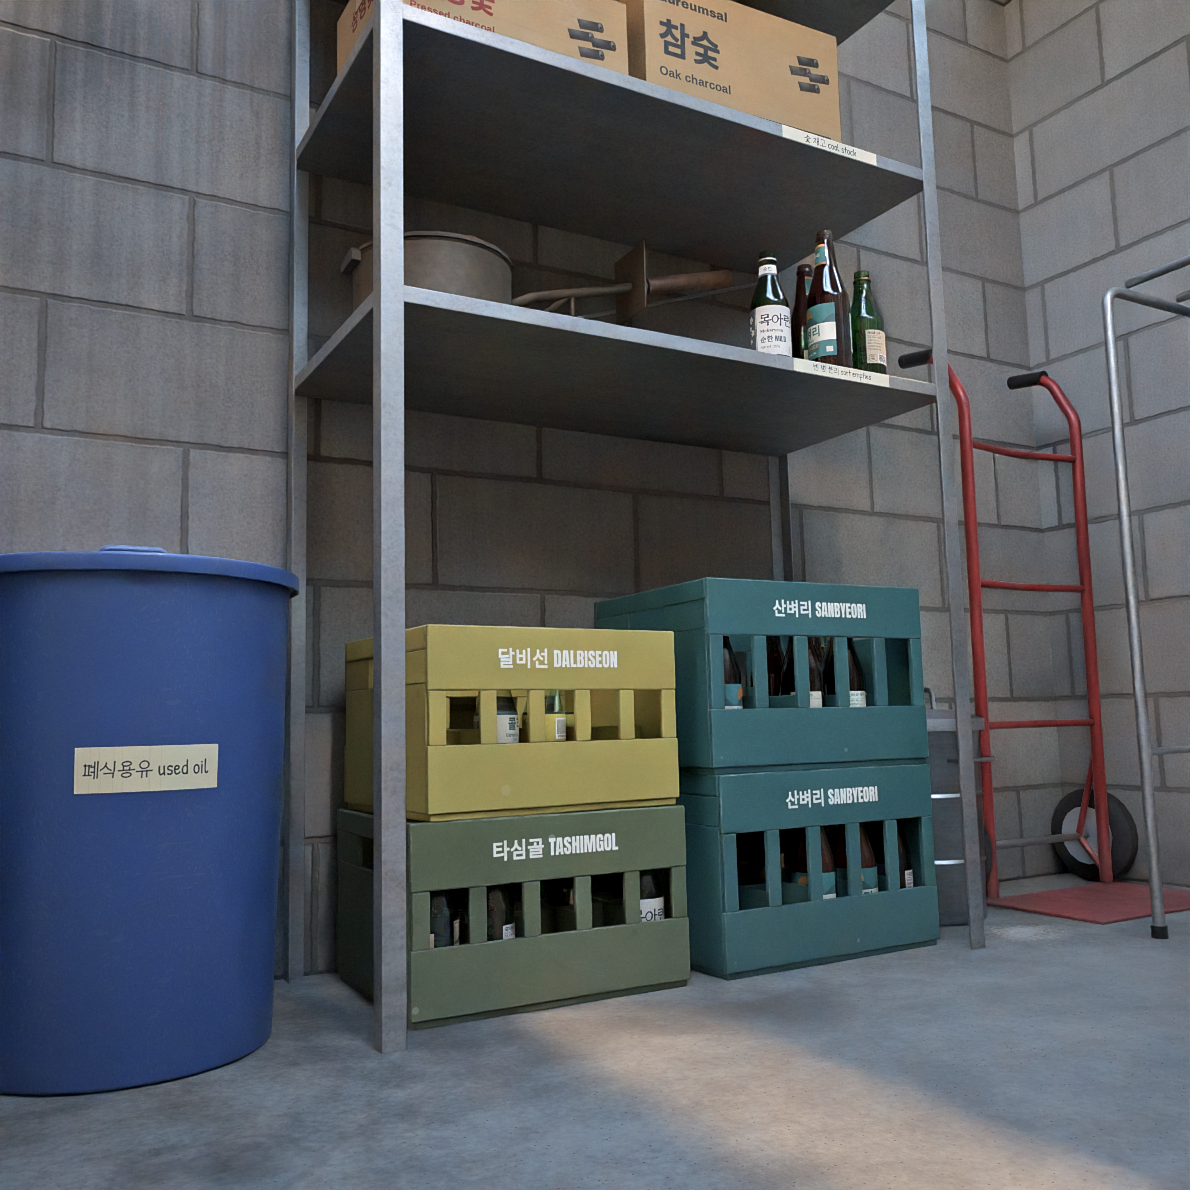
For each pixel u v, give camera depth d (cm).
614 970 146.7
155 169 167.0
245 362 170.5
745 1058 119.3
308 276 177.2
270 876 130.2
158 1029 115.3
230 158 173.0
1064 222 258.3
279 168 176.8
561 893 161.7
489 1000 137.8
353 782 159.7
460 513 185.7
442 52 147.8
